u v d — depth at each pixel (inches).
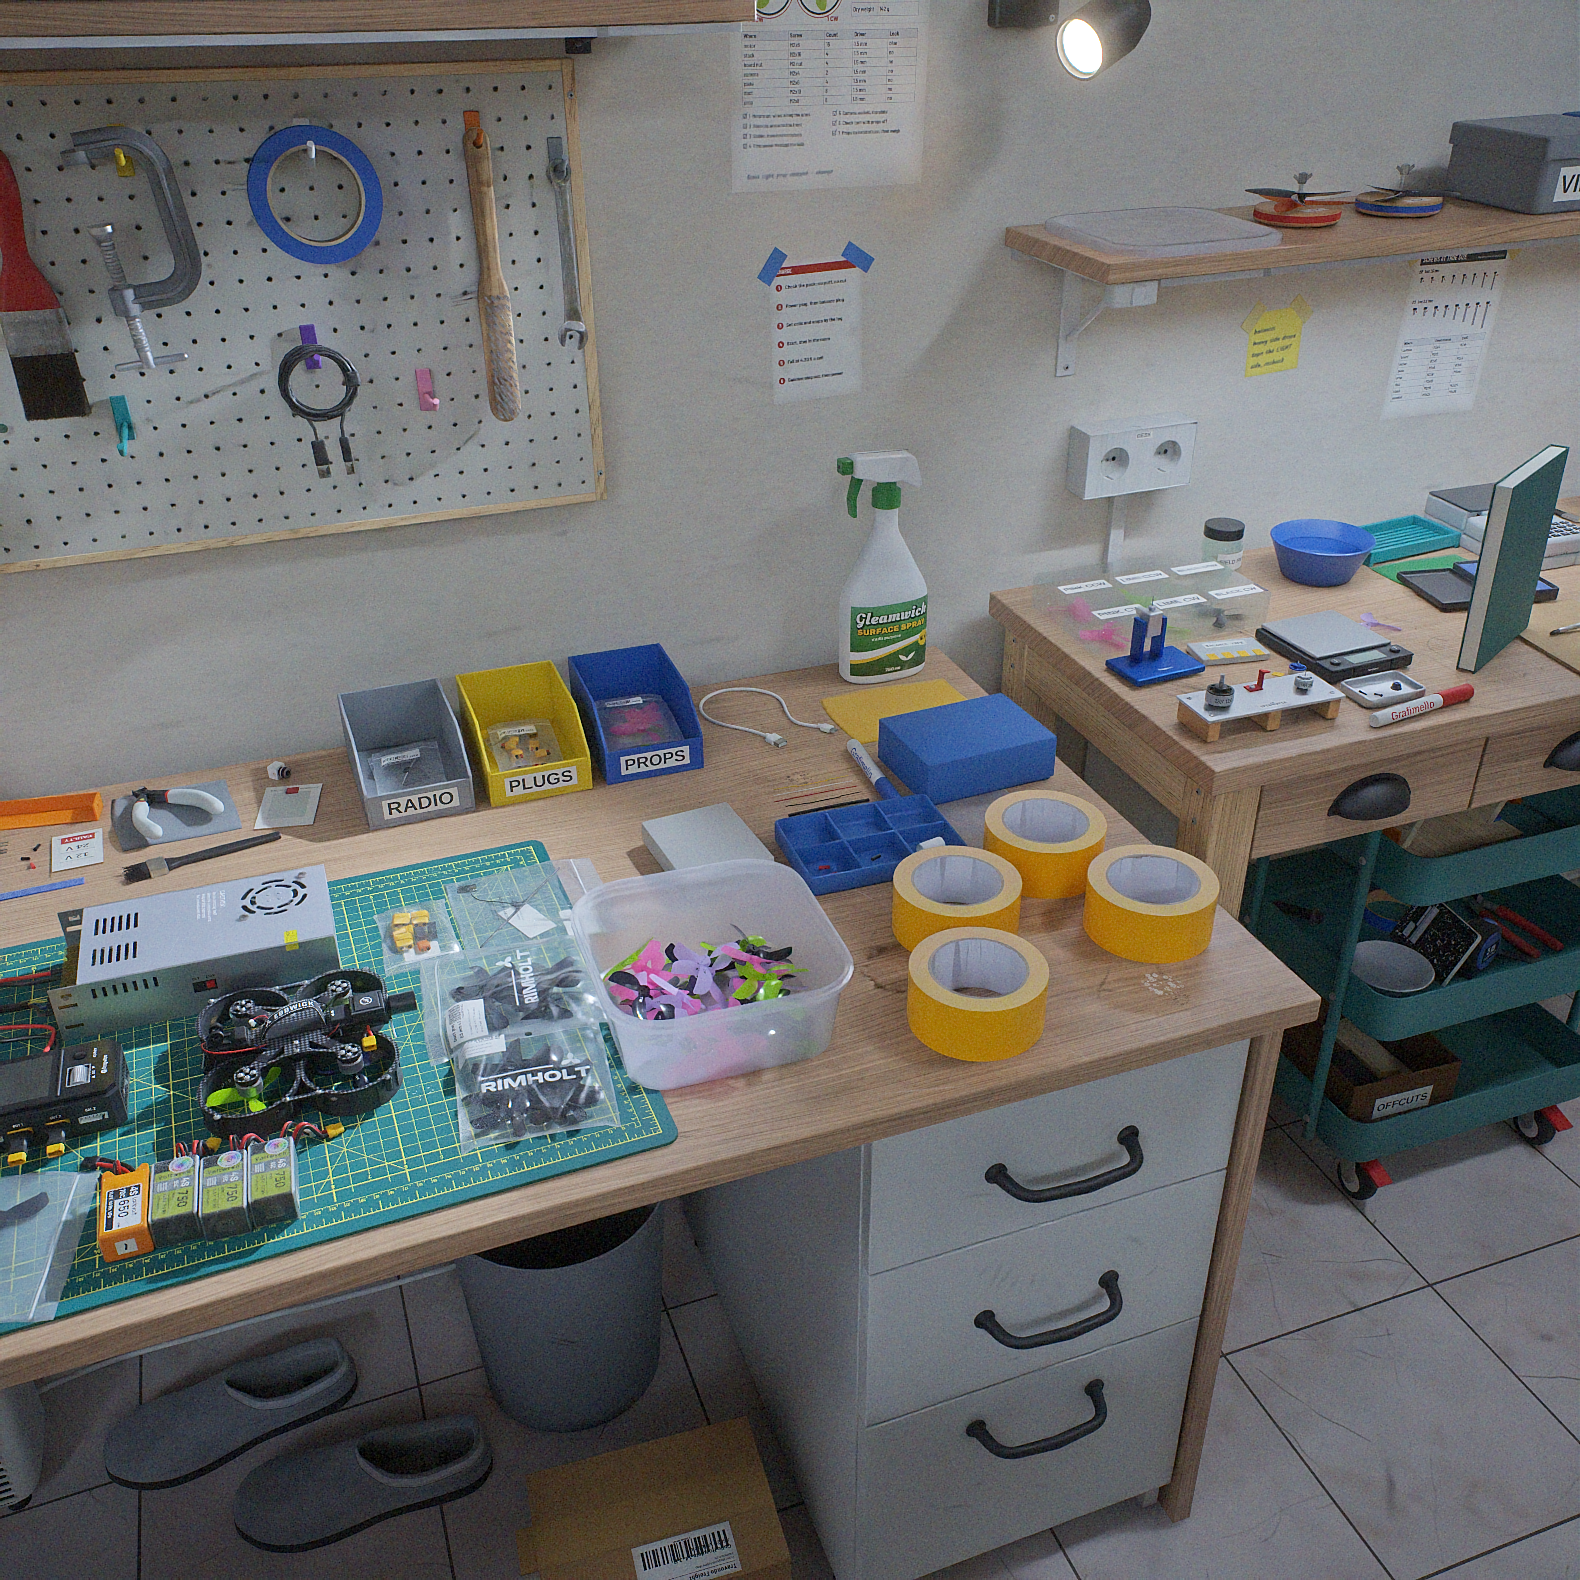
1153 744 61.27
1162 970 50.56
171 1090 45.60
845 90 59.85
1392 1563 63.53
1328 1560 63.62
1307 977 77.95
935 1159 48.58
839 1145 44.50
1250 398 73.75
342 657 63.52
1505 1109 80.38
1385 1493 66.25
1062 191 65.15
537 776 60.06
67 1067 44.41
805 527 68.38
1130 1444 60.90
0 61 49.95
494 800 59.91
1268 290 71.20
